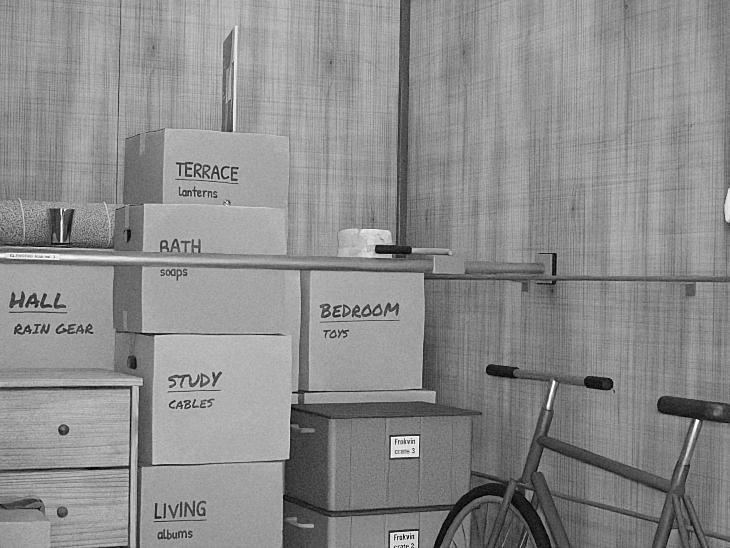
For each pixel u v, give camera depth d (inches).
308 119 190.14
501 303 171.83
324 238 191.13
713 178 136.09
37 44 175.00
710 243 136.32
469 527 163.22
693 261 138.63
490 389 173.81
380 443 158.28
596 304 153.59
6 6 173.39
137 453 145.05
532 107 166.23
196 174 166.27
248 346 151.54
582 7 157.06
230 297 150.66
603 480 151.70
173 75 182.30
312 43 190.36
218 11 184.82
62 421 141.80
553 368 161.08
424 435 160.56
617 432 149.58
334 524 155.81
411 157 194.40
